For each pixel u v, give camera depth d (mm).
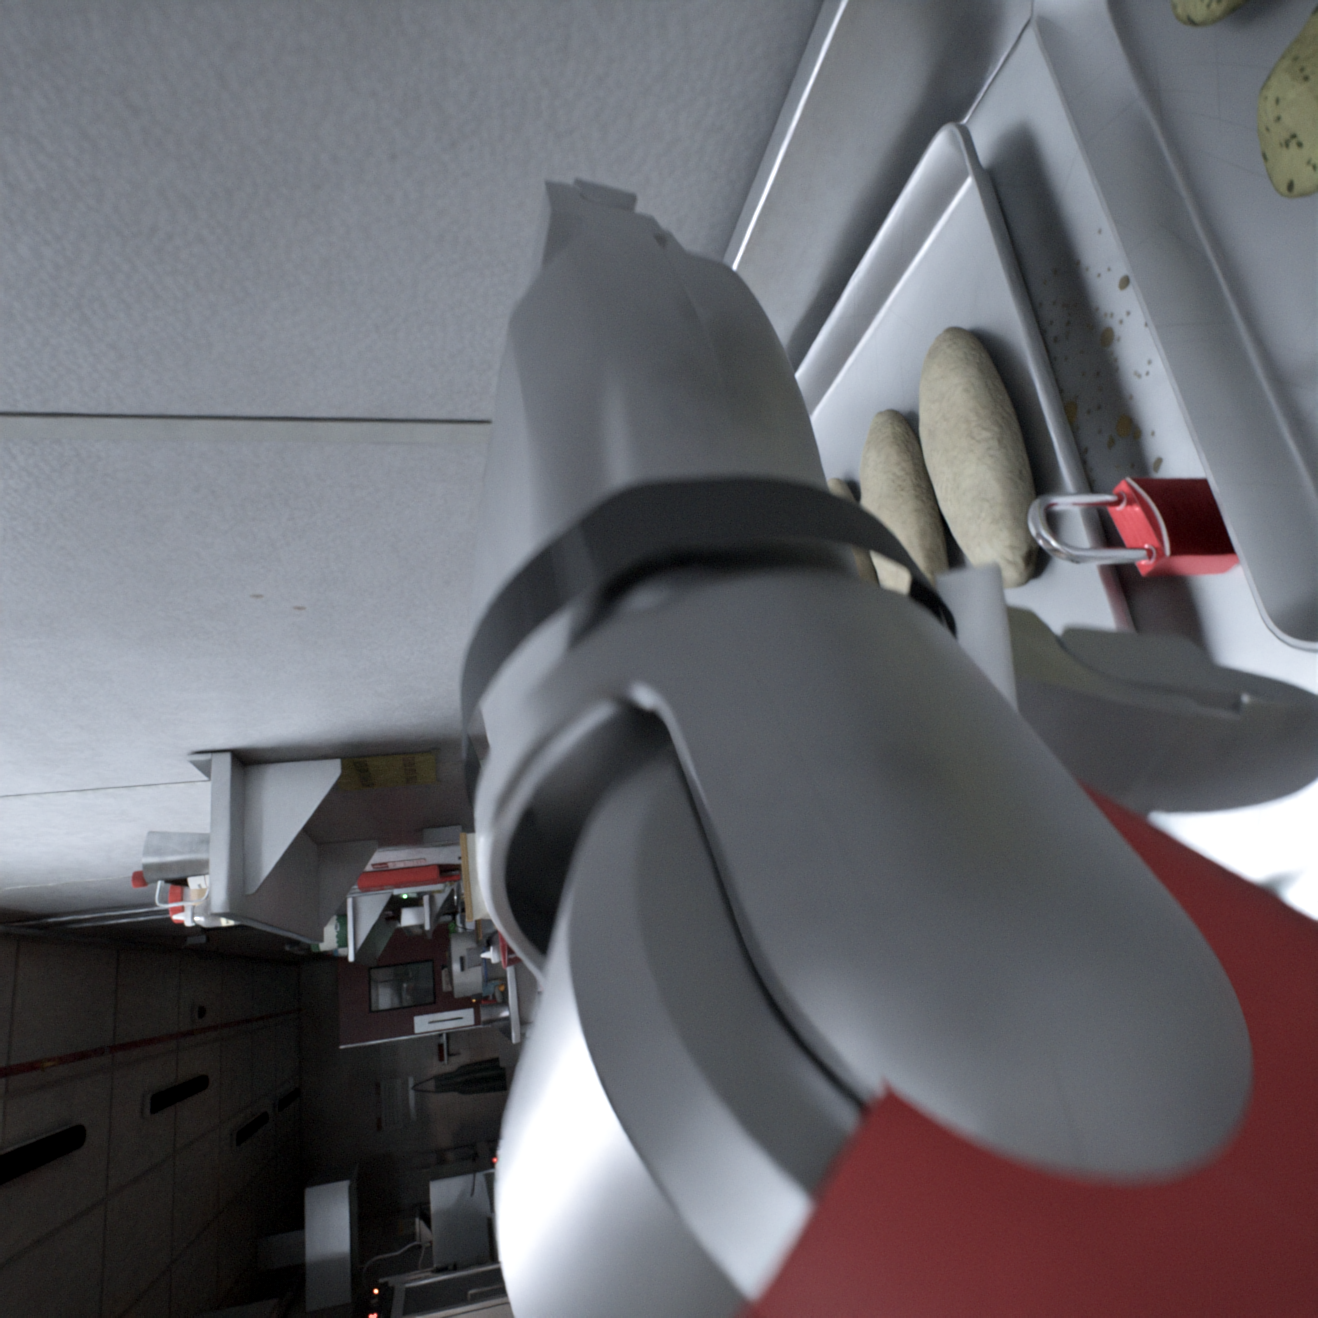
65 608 952
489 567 139
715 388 105
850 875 56
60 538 816
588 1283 56
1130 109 366
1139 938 55
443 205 520
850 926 53
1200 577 355
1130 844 71
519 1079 73
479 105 463
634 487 92
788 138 478
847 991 51
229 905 1471
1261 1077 54
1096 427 404
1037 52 428
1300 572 300
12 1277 3424
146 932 4577
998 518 438
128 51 415
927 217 508
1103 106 370
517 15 422
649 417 100
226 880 1478
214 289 558
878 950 52
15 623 971
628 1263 51
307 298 575
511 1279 70
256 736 1497
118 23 402
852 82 450
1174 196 350
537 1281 64
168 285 550
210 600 979
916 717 68
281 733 1500
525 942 98
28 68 416
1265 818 333
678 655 76
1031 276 440
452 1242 7809
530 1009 4263
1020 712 118
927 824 58
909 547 516
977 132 475
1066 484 423
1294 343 311
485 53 437
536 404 113
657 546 84
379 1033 7426
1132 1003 51
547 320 120
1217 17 321
